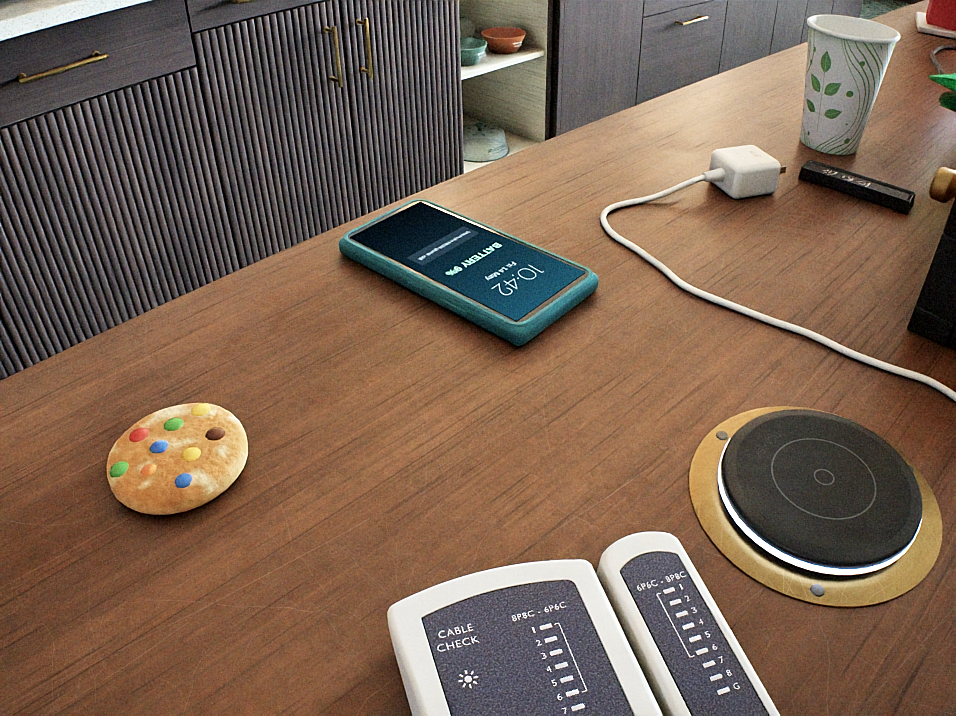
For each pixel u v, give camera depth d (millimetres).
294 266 478
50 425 359
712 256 477
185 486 310
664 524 305
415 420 360
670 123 667
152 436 335
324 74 1809
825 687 240
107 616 269
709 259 474
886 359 387
